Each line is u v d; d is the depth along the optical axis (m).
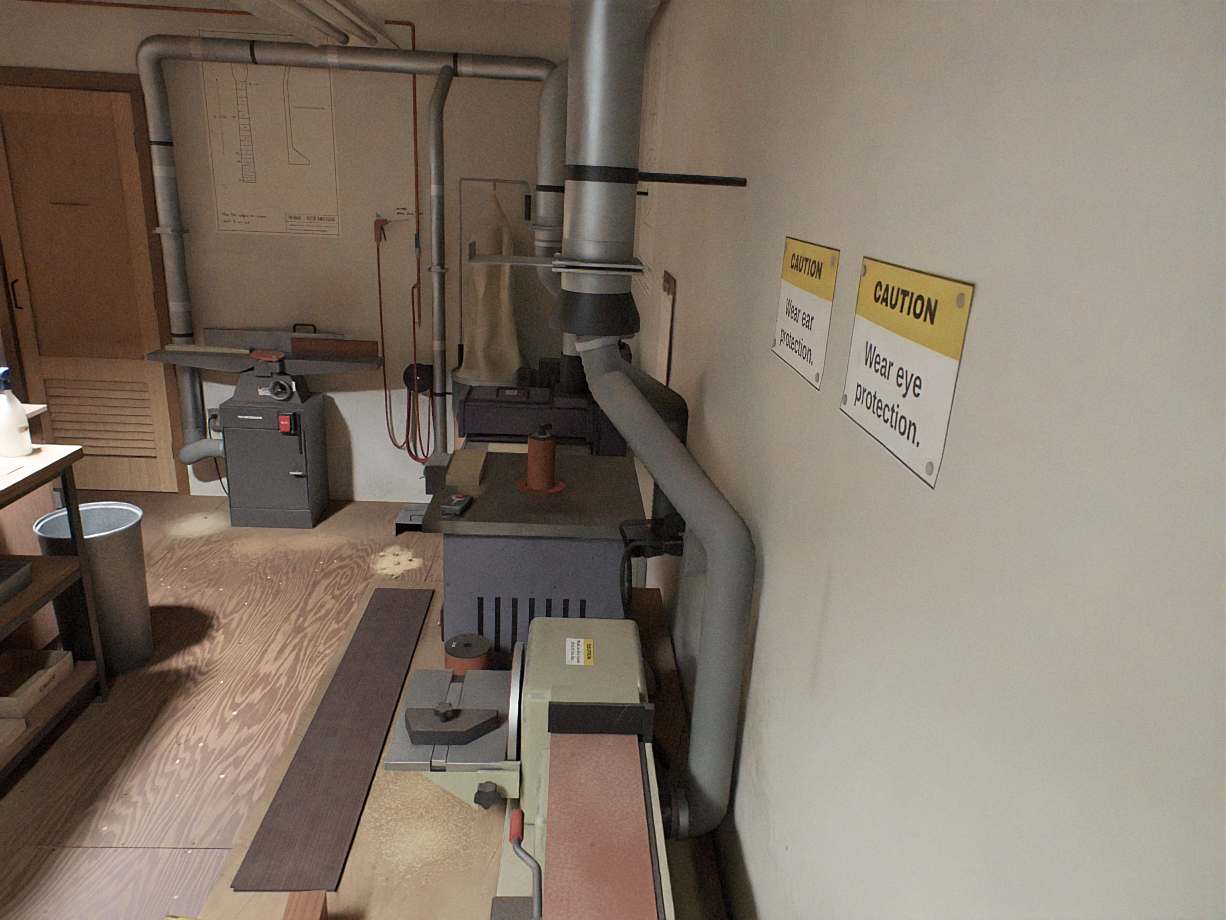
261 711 2.768
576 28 1.049
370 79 3.918
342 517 4.348
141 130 3.933
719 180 1.137
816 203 0.806
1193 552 0.308
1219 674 0.294
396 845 1.129
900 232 0.596
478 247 3.851
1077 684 0.374
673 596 1.732
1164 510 0.323
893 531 0.589
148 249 4.124
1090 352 0.373
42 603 2.428
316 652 3.123
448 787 1.099
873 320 0.634
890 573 0.591
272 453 4.051
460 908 1.037
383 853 1.114
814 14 0.837
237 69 3.880
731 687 0.985
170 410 4.364
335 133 3.986
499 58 3.767
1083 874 0.365
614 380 1.142
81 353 4.284
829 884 0.697
